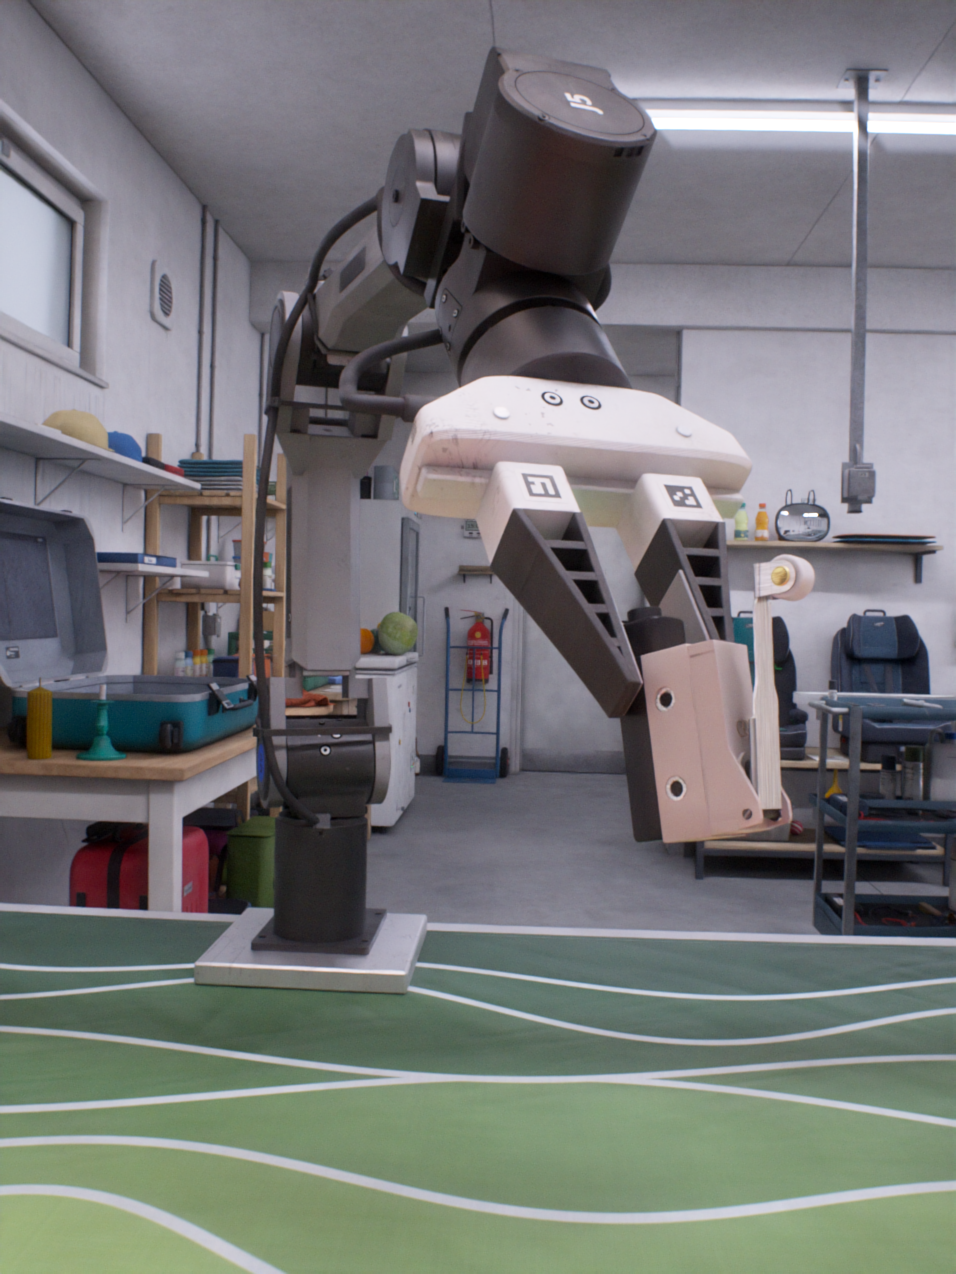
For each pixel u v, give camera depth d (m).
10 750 2.453
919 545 4.881
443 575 7.655
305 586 0.769
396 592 6.430
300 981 0.720
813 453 5.135
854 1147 0.518
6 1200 0.451
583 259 0.411
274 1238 0.432
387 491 6.462
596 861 5.050
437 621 7.665
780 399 5.138
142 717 2.457
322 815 0.759
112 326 3.595
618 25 2.999
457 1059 0.616
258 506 0.723
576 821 6.006
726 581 0.356
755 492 5.155
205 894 2.711
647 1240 0.437
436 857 5.057
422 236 0.470
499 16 2.969
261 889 3.467
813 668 5.157
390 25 3.029
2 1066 0.585
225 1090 0.567
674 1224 0.450
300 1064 0.603
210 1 2.913
